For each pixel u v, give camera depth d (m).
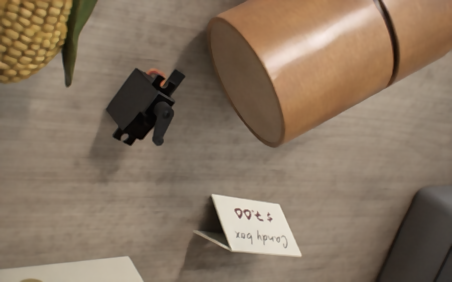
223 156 0.414
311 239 0.504
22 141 0.338
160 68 0.358
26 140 0.339
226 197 0.432
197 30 0.357
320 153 0.459
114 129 0.363
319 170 0.468
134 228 0.407
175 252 0.436
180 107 0.378
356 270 0.557
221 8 0.358
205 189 0.421
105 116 0.356
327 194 0.486
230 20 0.319
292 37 0.311
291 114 0.316
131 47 0.343
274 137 0.340
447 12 0.336
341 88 0.324
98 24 0.327
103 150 0.366
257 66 0.314
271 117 0.330
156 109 0.327
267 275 0.499
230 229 0.412
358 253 0.546
